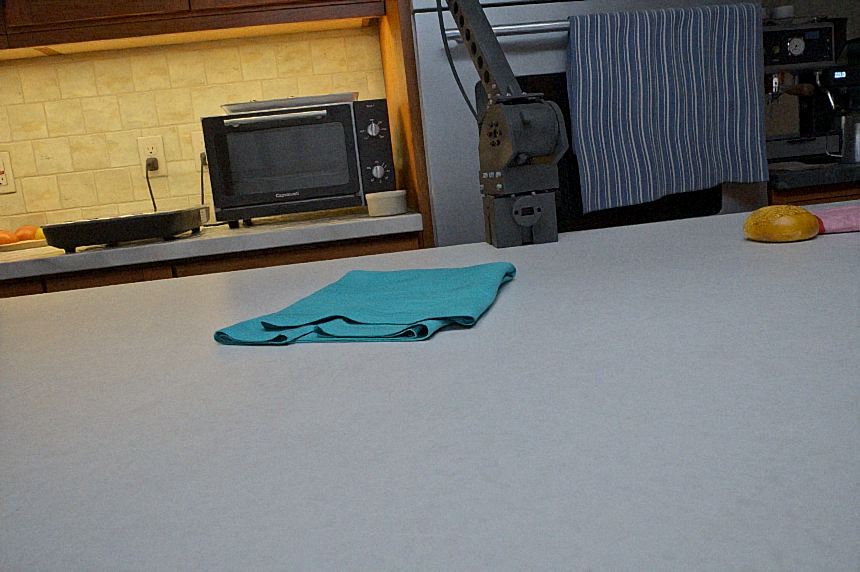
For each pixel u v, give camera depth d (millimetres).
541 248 885
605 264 713
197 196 1988
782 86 1808
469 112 1418
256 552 225
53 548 241
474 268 673
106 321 687
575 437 290
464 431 310
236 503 262
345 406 360
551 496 242
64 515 266
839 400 298
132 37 1626
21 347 601
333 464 289
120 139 1936
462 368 405
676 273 625
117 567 224
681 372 357
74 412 397
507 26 1343
